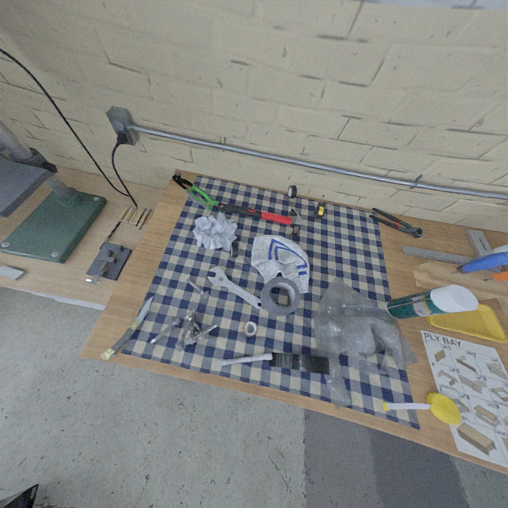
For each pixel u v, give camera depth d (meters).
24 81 0.707
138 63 0.580
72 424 1.156
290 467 1.141
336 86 0.533
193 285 0.630
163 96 0.637
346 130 0.616
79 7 0.523
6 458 1.099
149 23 0.510
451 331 0.645
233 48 0.510
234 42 0.501
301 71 0.520
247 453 1.148
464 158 0.635
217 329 0.588
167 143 0.780
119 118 0.680
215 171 0.853
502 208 0.763
